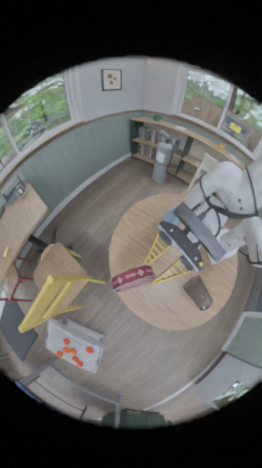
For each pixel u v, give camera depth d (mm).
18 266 1090
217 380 382
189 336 932
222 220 221
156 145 1368
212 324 964
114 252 466
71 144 855
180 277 439
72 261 736
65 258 740
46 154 702
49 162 803
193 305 400
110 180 1581
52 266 715
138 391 601
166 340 927
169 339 931
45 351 729
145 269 234
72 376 626
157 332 964
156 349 889
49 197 1108
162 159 1191
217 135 797
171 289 423
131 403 443
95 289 1098
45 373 508
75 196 1478
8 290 589
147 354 865
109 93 504
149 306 401
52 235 1231
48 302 346
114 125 1039
